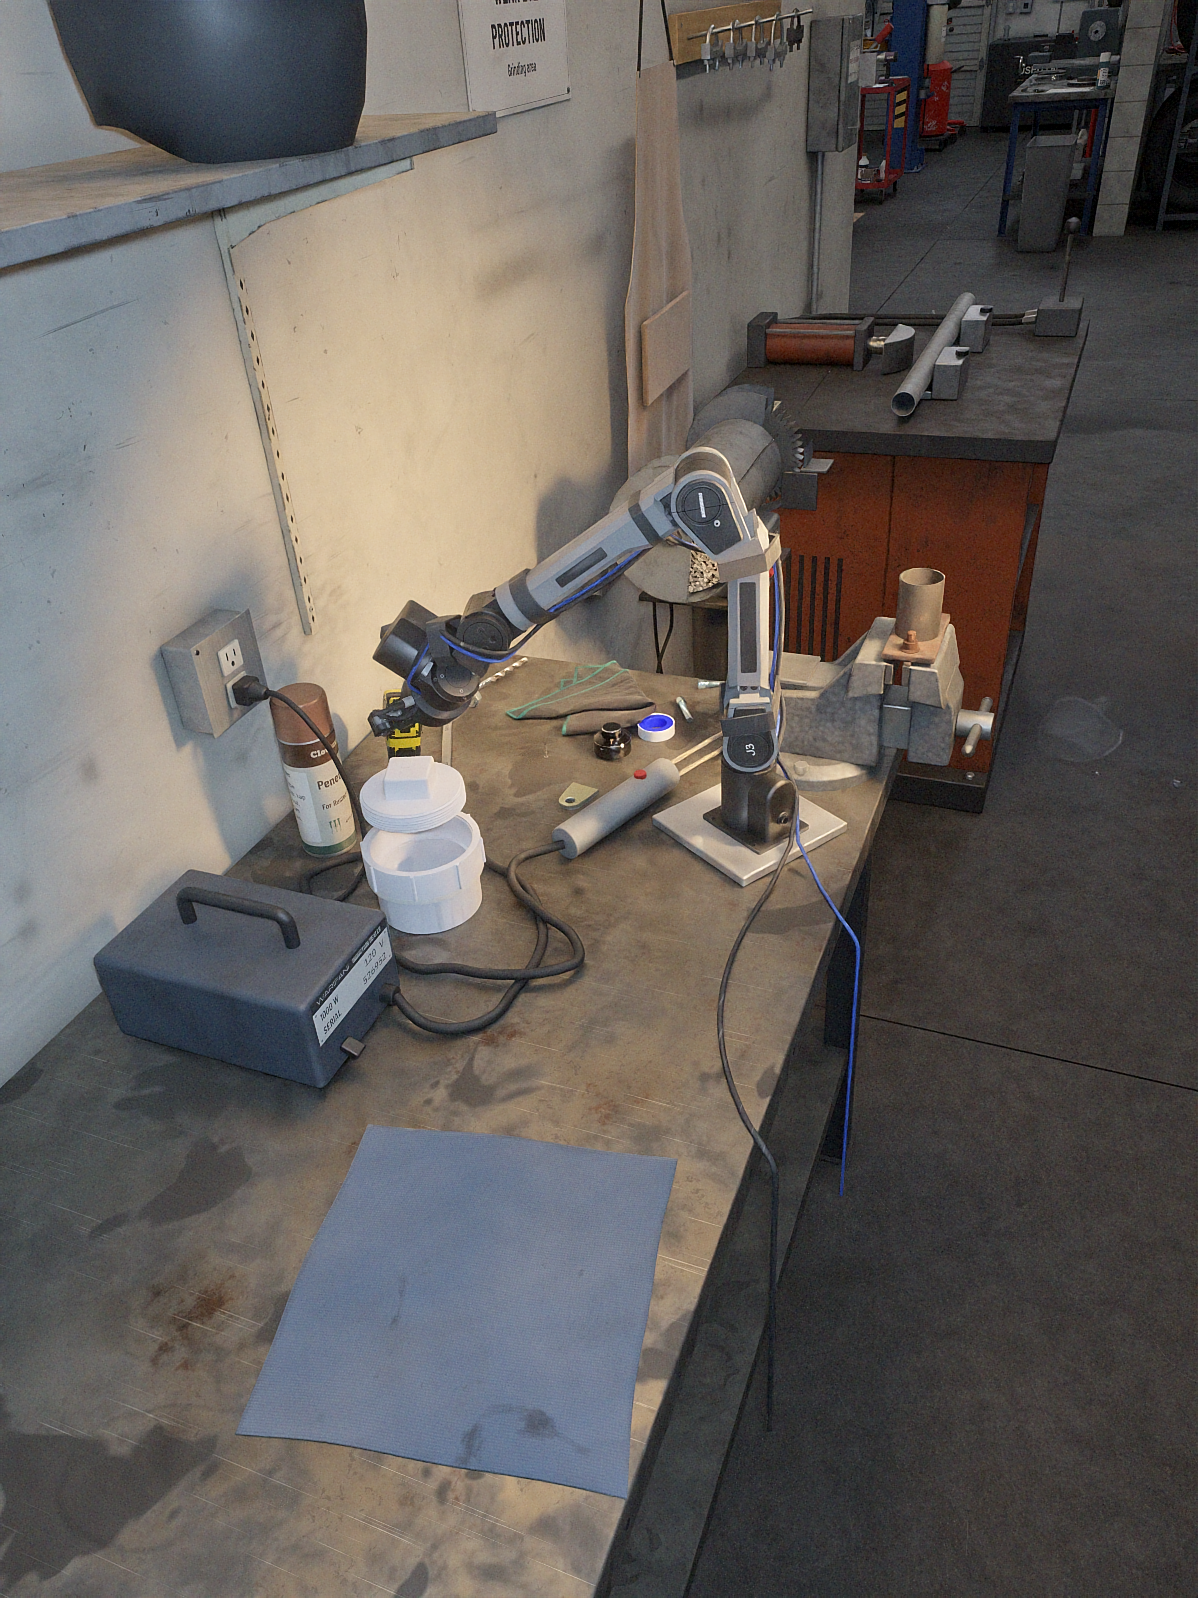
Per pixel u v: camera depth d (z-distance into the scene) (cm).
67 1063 118.9
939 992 243.9
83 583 117.8
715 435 203.7
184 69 92.8
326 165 101.1
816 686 148.2
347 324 150.9
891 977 248.4
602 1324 91.9
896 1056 230.3
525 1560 78.8
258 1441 86.4
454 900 130.5
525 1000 122.0
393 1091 112.9
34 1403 90.0
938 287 769.0
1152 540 422.3
